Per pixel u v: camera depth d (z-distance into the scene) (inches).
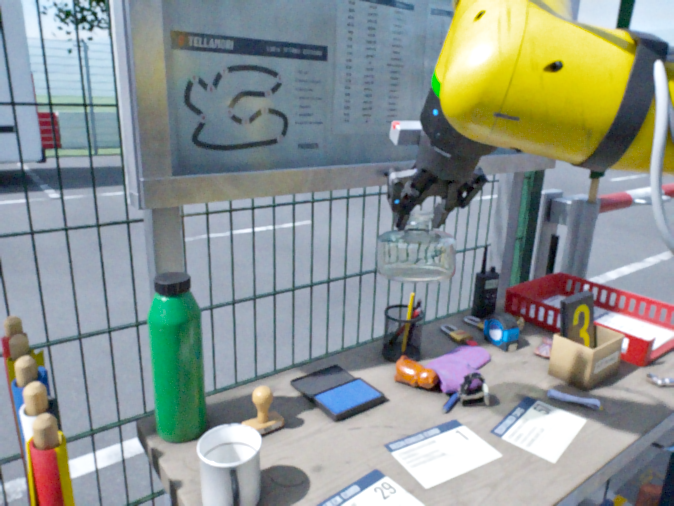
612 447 31.58
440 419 33.83
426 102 22.86
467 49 15.00
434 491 27.58
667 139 14.55
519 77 14.43
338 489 27.52
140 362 39.14
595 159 15.47
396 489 27.61
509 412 34.79
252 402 35.07
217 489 24.79
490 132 15.71
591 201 58.72
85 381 36.98
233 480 23.74
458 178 24.39
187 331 28.99
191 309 29.17
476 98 14.91
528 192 64.39
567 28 14.61
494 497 27.29
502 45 14.46
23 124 268.06
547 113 14.70
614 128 14.47
